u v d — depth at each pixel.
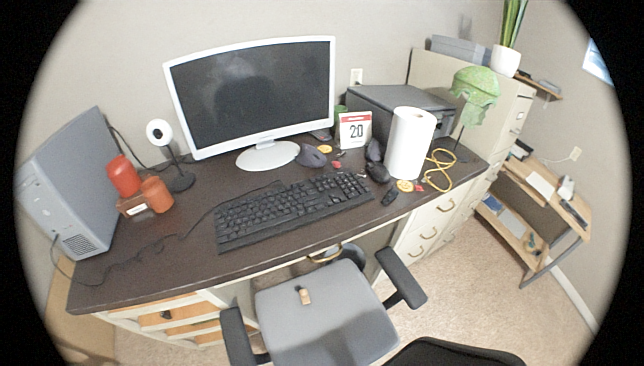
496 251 1.358
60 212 0.238
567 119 0.774
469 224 1.601
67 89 0.329
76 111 0.406
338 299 0.726
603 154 0.531
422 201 0.570
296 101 0.606
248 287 1.007
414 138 0.518
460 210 1.001
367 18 0.738
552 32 0.579
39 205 0.185
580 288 0.736
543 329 0.748
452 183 0.612
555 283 0.985
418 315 1.077
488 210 1.457
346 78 0.929
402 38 0.868
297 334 0.624
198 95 0.460
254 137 0.622
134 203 0.478
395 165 0.605
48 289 0.399
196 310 0.594
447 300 1.124
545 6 0.500
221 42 0.595
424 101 0.745
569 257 0.896
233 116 0.549
